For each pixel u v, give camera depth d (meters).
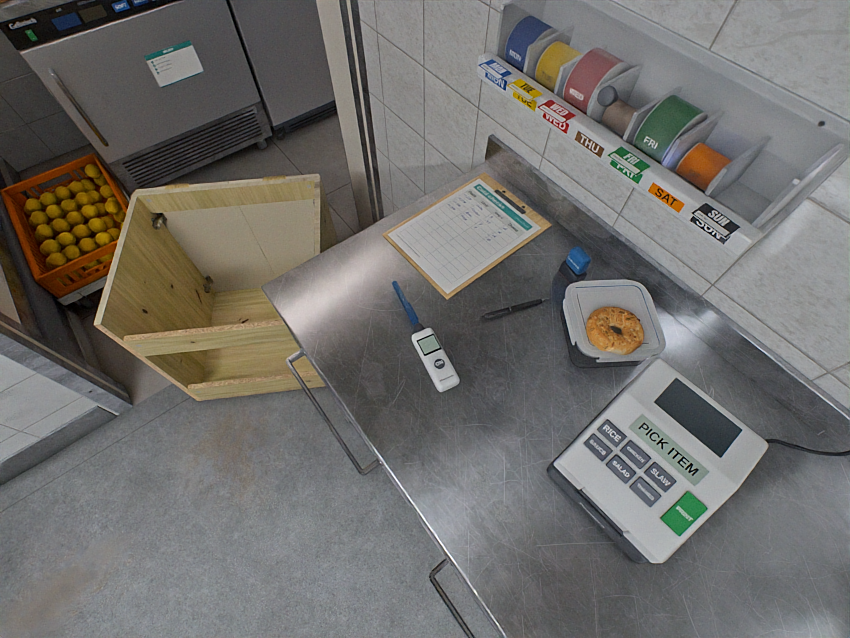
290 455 1.566
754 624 0.574
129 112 1.797
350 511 1.473
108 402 1.560
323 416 0.801
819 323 0.618
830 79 0.471
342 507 1.479
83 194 1.856
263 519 1.461
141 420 1.631
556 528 0.632
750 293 0.677
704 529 0.631
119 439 1.596
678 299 0.777
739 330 0.714
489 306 0.820
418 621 1.320
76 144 2.375
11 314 1.363
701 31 0.543
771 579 0.600
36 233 1.803
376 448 0.689
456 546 0.620
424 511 0.643
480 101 0.940
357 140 1.589
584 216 0.853
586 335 0.712
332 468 1.543
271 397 1.675
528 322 0.803
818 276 0.586
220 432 1.608
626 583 0.598
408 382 0.745
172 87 1.830
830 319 0.603
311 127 2.477
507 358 0.767
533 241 0.899
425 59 1.015
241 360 1.732
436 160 1.219
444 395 0.733
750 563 0.609
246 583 1.370
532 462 0.678
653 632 0.570
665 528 0.545
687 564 0.609
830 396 0.658
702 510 0.534
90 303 1.837
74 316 1.802
